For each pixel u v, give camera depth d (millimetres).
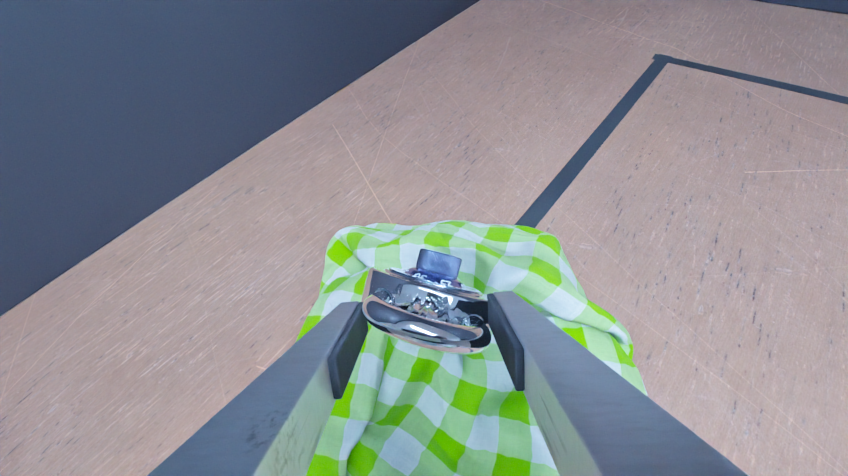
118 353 268
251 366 248
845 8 437
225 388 241
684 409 198
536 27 522
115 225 345
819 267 238
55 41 247
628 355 186
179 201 375
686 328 225
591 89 404
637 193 300
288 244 316
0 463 227
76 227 319
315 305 230
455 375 219
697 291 239
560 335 66
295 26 381
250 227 336
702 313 230
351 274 248
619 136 348
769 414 190
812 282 232
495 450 172
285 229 328
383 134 402
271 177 380
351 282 225
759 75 381
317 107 459
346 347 75
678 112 359
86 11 251
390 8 470
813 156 300
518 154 351
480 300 93
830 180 282
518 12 565
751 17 463
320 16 398
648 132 346
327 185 359
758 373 204
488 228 248
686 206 285
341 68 461
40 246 304
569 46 474
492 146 363
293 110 437
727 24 459
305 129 430
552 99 402
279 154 404
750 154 311
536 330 69
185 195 380
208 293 293
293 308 273
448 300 89
